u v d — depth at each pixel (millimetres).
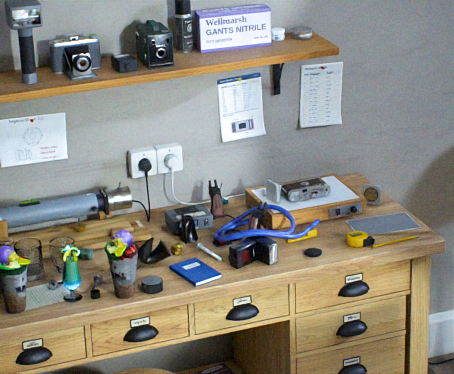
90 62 3758
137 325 3668
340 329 3921
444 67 4394
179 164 4126
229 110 4162
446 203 4595
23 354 3565
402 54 4318
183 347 4415
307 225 4027
